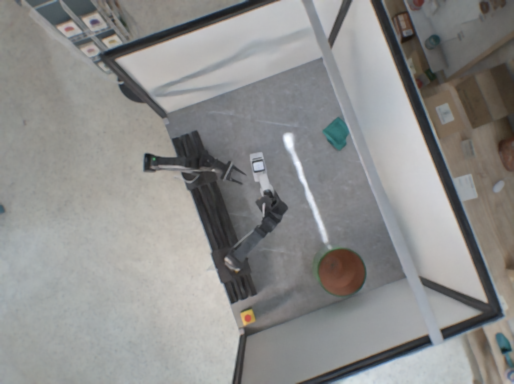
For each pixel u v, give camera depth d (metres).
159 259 3.305
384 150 2.056
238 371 1.803
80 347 3.267
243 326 2.389
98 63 2.595
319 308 2.396
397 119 1.768
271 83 2.462
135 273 3.299
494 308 1.468
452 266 1.769
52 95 3.368
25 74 3.376
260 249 2.412
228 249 2.355
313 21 1.501
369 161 1.476
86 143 3.350
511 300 2.411
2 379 3.251
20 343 3.266
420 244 2.049
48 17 1.978
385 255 2.414
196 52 1.791
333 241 2.416
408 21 3.003
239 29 1.727
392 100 1.749
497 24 2.233
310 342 1.919
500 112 2.241
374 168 1.475
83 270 3.298
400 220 2.209
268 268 2.406
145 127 3.359
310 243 2.415
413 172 1.806
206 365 3.265
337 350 1.716
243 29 1.740
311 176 2.435
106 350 3.267
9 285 3.289
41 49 3.388
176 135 2.444
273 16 1.724
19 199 3.324
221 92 2.430
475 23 2.411
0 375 3.252
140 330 3.276
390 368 3.271
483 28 2.358
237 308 2.394
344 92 1.488
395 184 2.080
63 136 3.352
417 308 1.860
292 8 1.717
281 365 1.775
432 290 2.025
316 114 2.454
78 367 3.259
